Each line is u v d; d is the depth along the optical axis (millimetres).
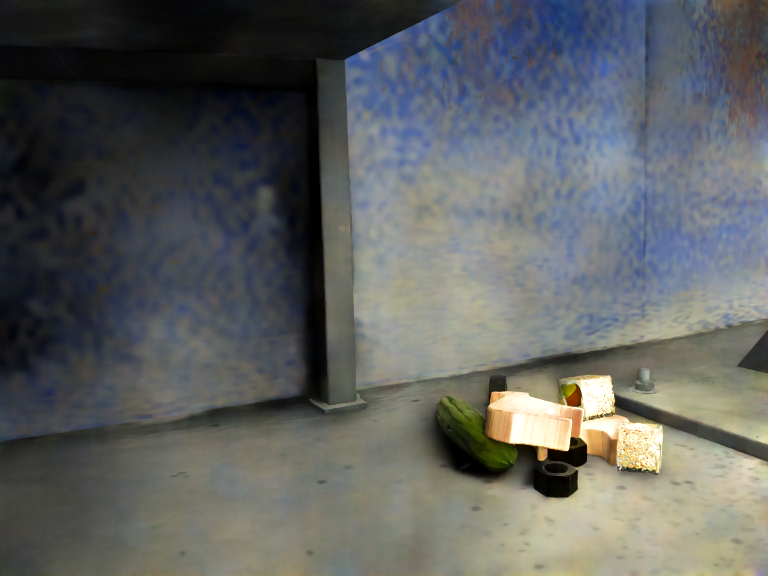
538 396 772
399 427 684
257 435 672
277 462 601
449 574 414
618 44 938
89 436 678
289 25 553
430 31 807
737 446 586
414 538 460
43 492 545
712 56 1023
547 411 551
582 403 602
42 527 484
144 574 421
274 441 654
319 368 757
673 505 492
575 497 513
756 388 716
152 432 687
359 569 423
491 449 540
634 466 542
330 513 501
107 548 454
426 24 804
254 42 610
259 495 534
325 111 702
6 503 524
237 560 437
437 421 698
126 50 614
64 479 571
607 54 931
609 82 937
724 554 421
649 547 435
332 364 736
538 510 494
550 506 500
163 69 630
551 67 891
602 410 605
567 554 432
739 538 439
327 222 716
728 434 594
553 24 885
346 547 451
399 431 672
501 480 549
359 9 512
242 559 438
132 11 491
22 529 481
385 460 599
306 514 500
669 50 982
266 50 645
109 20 513
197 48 625
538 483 524
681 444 610
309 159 731
